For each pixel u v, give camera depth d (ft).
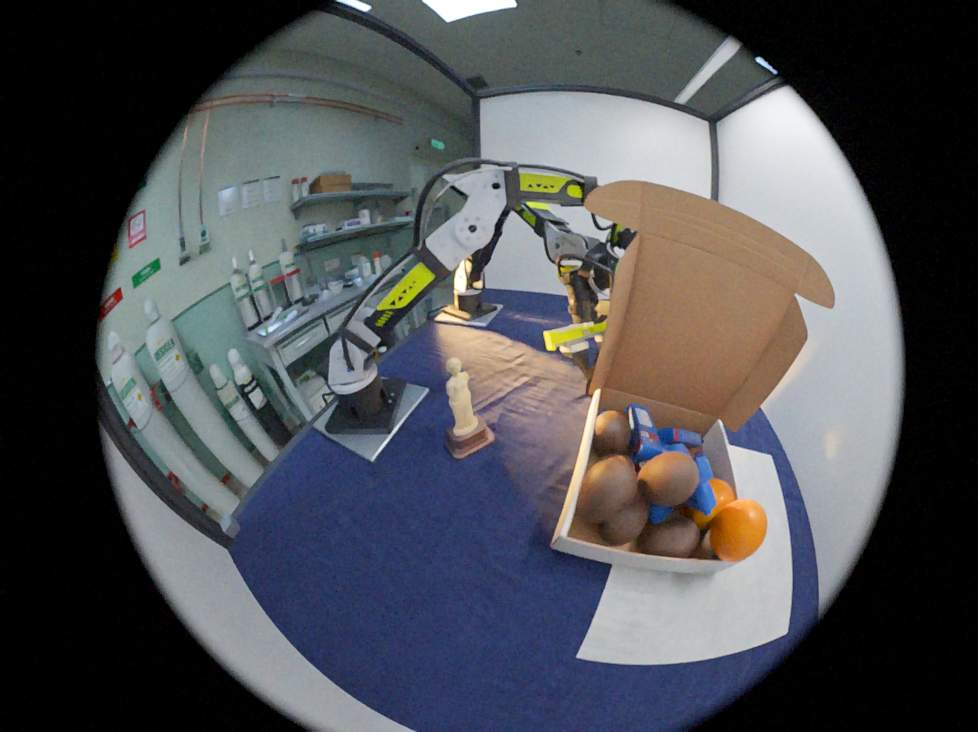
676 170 1.648
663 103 1.015
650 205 0.533
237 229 1.975
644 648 0.281
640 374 1.020
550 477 0.991
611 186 0.538
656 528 0.609
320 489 0.857
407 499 0.891
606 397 1.214
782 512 0.443
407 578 0.596
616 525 0.627
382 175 5.318
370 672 0.214
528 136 2.041
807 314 0.594
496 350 1.944
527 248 3.050
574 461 1.055
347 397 1.077
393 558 0.657
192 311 1.488
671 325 0.783
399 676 0.235
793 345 0.393
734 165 0.948
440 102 5.500
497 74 3.699
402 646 0.353
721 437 0.832
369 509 0.824
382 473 0.992
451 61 2.687
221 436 2.034
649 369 0.976
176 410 1.208
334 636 0.298
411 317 7.647
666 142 1.450
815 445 0.434
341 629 0.338
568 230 1.249
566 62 2.612
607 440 0.903
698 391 0.898
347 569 0.570
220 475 2.134
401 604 0.501
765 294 0.451
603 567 0.618
